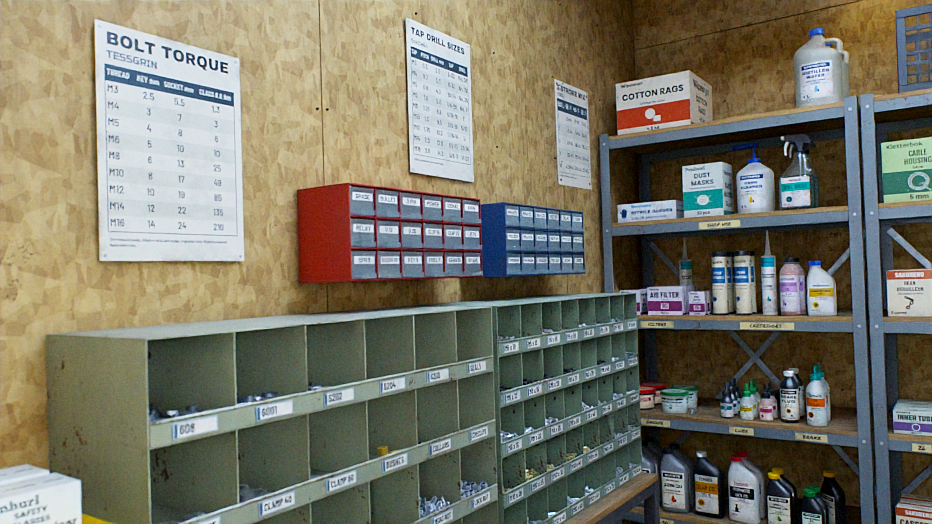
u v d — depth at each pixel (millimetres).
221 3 1471
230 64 1472
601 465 2281
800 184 2504
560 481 1998
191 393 1179
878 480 2337
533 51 2529
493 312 1734
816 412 2467
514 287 2366
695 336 3136
